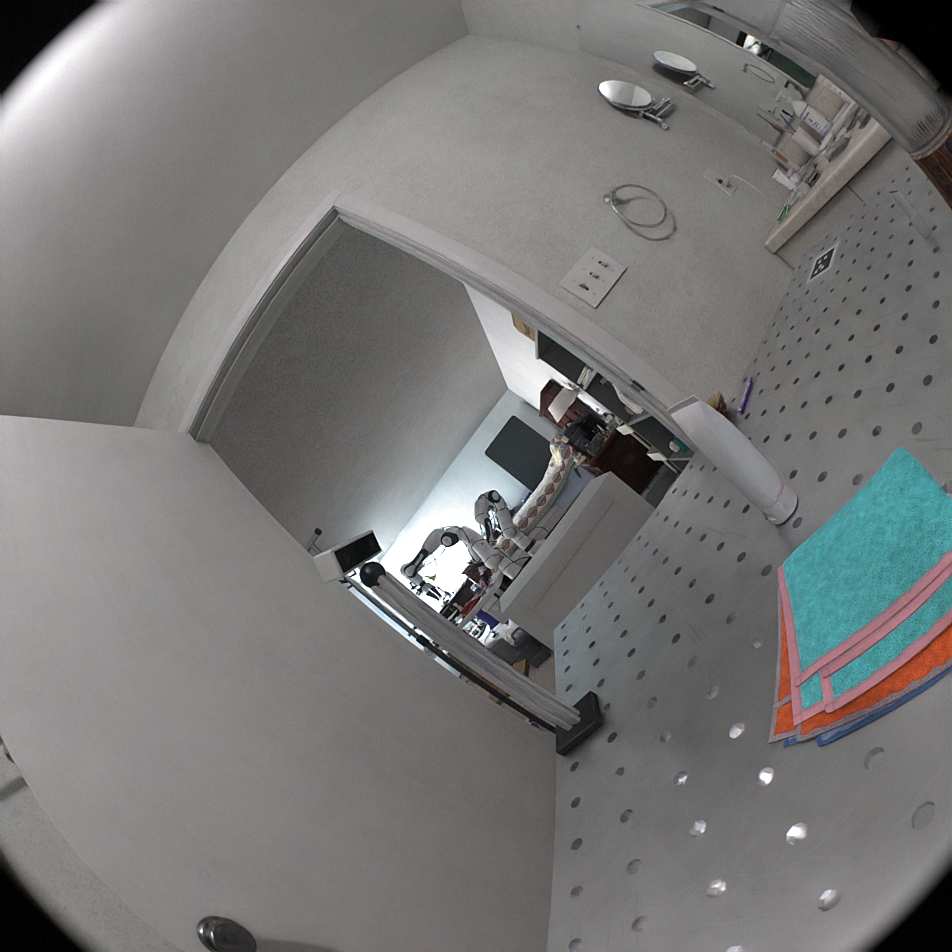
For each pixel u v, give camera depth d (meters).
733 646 0.239
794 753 0.115
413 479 6.182
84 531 0.442
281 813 0.341
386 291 2.216
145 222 0.655
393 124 0.911
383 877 0.323
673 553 0.462
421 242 0.910
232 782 0.334
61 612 0.294
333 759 0.506
